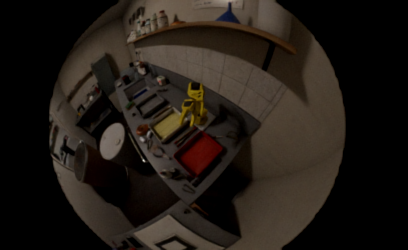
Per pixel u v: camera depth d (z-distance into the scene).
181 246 0.225
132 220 0.715
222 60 0.402
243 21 0.164
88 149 0.544
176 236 0.285
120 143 0.743
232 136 0.611
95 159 0.605
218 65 0.443
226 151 0.557
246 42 0.247
